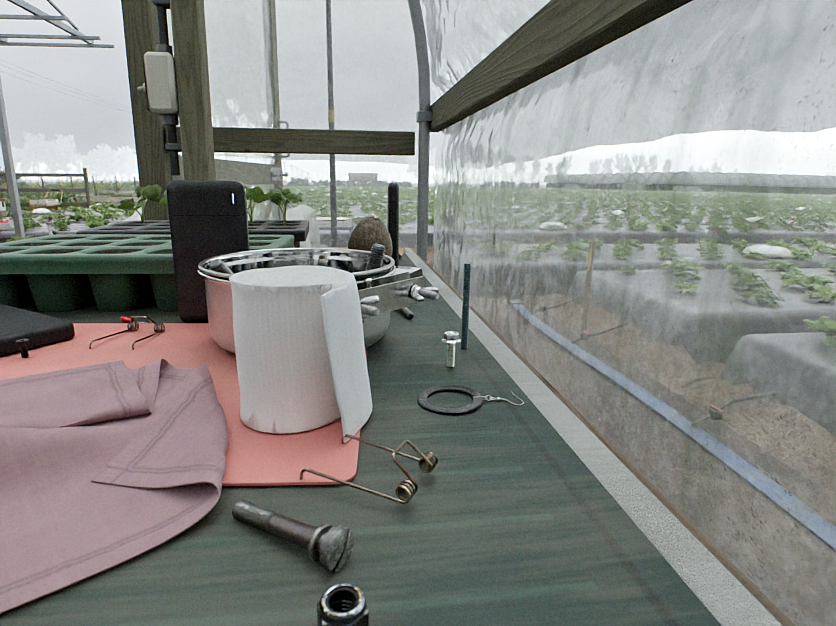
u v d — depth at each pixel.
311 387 0.263
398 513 0.206
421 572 0.175
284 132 1.351
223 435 0.248
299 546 0.186
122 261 0.482
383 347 0.415
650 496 0.226
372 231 0.712
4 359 0.365
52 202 10.576
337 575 0.173
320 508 0.209
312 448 0.250
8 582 0.162
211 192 0.446
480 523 0.201
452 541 0.190
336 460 0.240
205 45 1.130
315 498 0.215
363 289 0.338
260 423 0.264
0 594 0.157
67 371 0.341
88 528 0.190
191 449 0.233
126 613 0.155
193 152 1.142
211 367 0.357
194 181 0.444
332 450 0.249
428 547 0.187
